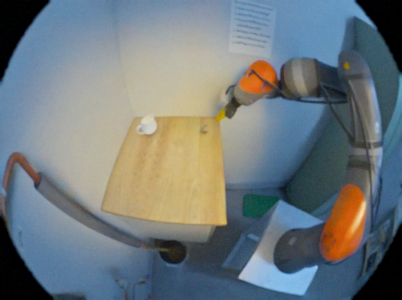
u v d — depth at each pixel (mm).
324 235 234
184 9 463
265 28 508
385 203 635
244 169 1346
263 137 1049
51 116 269
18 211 87
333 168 816
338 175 749
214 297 847
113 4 361
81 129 436
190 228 684
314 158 1080
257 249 517
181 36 573
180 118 915
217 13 479
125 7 405
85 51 351
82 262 300
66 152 355
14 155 90
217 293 878
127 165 691
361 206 162
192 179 655
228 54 640
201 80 755
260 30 521
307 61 316
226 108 665
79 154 429
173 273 1014
